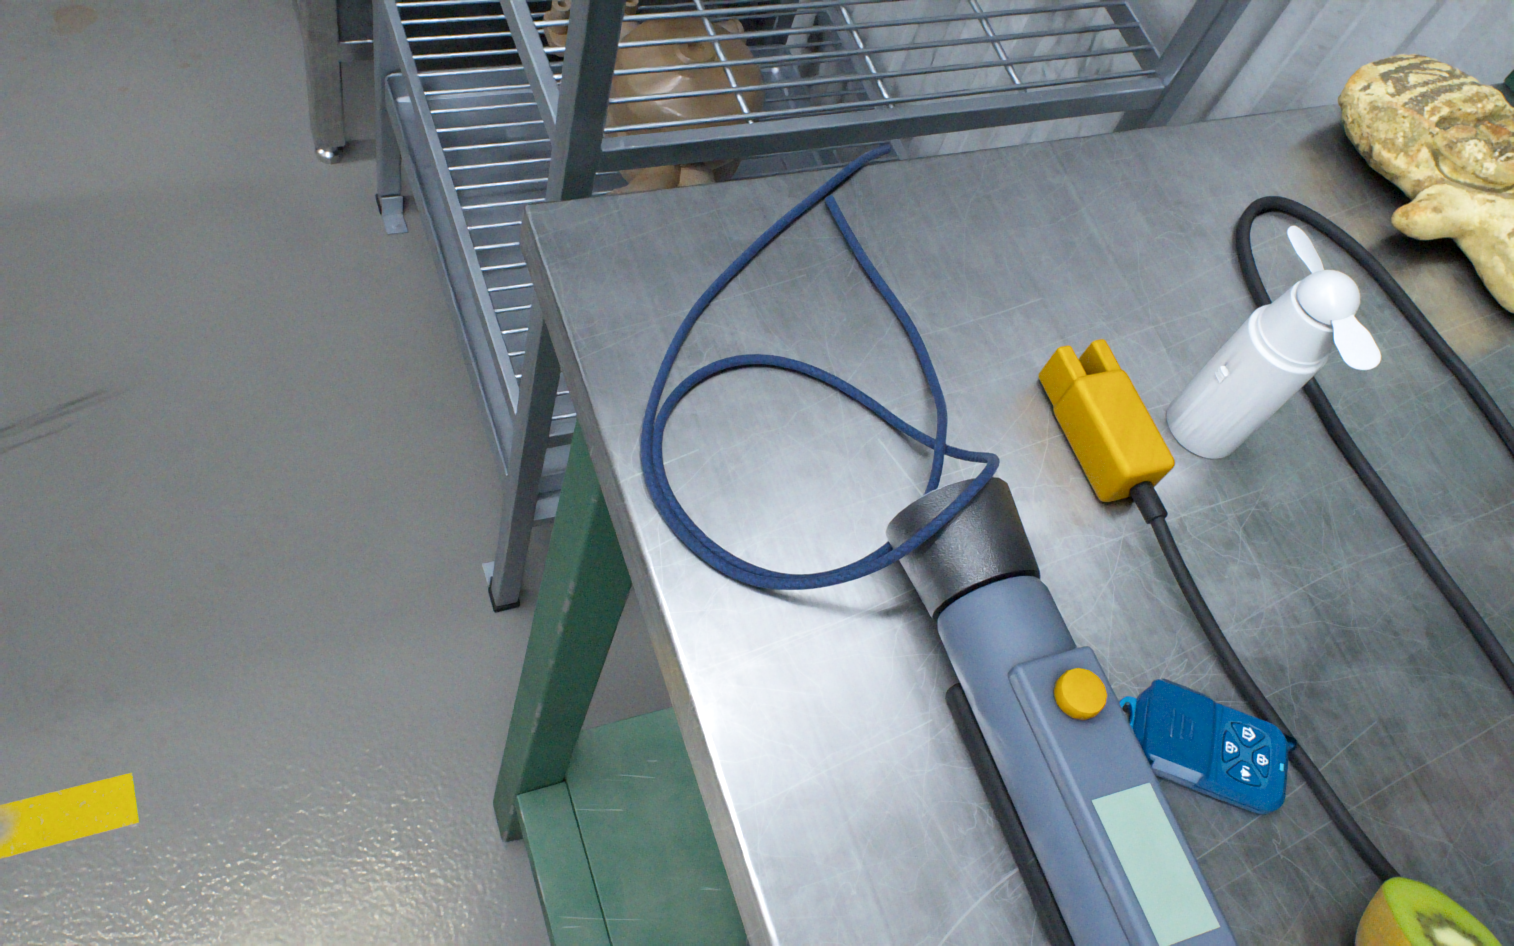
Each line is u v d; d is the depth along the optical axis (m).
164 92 1.733
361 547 1.481
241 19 1.822
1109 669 0.557
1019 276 0.657
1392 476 0.643
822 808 0.500
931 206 0.668
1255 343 0.568
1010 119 1.002
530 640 1.000
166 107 1.722
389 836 1.337
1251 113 1.038
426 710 1.406
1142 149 0.722
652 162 0.907
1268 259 0.700
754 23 1.887
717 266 0.620
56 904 1.247
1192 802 0.535
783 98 1.458
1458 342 0.698
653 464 0.555
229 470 1.494
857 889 0.488
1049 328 0.644
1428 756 0.569
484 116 1.559
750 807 0.495
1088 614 0.568
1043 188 0.691
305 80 1.794
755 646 0.527
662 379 0.576
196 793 1.319
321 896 1.297
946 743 0.524
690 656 0.519
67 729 1.324
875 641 0.540
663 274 0.610
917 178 0.676
